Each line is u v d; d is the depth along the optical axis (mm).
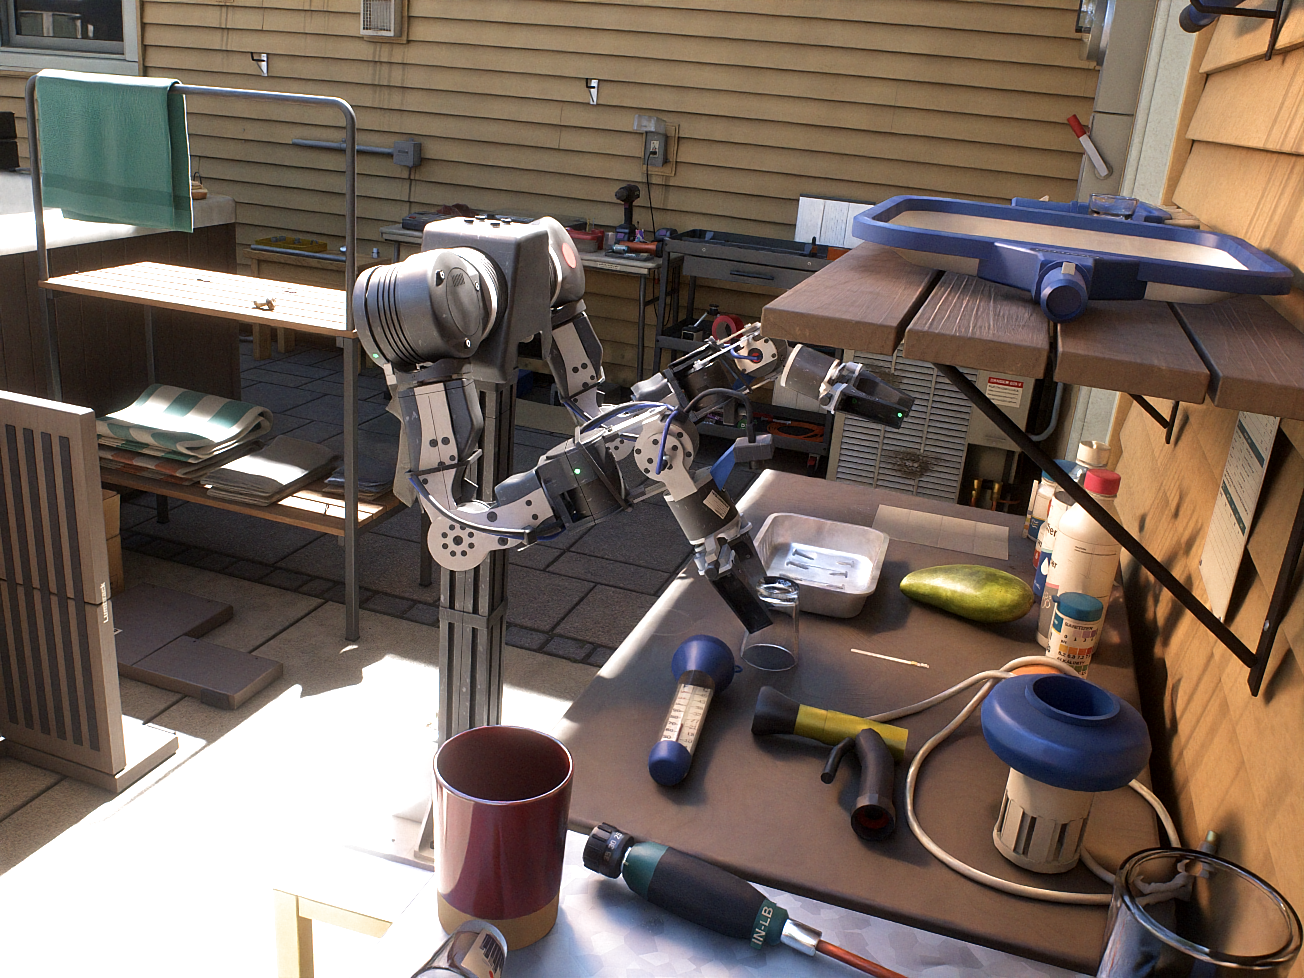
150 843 2076
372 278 1062
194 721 2468
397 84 5107
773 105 4610
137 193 2658
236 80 5379
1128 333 728
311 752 2399
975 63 4322
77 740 2184
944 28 4323
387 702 2614
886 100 4457
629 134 4847
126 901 1927
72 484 1988
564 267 1329
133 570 3143
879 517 1552
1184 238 1081
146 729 2348
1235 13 1174
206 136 5529
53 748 2219
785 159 4661
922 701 1084
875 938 712
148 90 2564
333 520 2830
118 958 1803
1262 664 773
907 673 1135
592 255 4396
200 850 2071
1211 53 1691
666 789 915
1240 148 1355
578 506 1089
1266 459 879
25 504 2044
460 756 699
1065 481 788
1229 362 666
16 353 3064
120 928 1866
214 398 3203
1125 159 2856
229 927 1894
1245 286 784
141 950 1824
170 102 2617
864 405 1355
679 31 4636
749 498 1583
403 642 2890
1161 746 1110
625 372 5174
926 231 842
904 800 917
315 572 3234
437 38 4982
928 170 4495
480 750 708
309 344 5744
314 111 5291
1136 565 1541
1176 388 639
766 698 984
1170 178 1837
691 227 4870
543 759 708
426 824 1392
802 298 744
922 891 820
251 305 2777
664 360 5092
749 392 1425
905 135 4487
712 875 708
